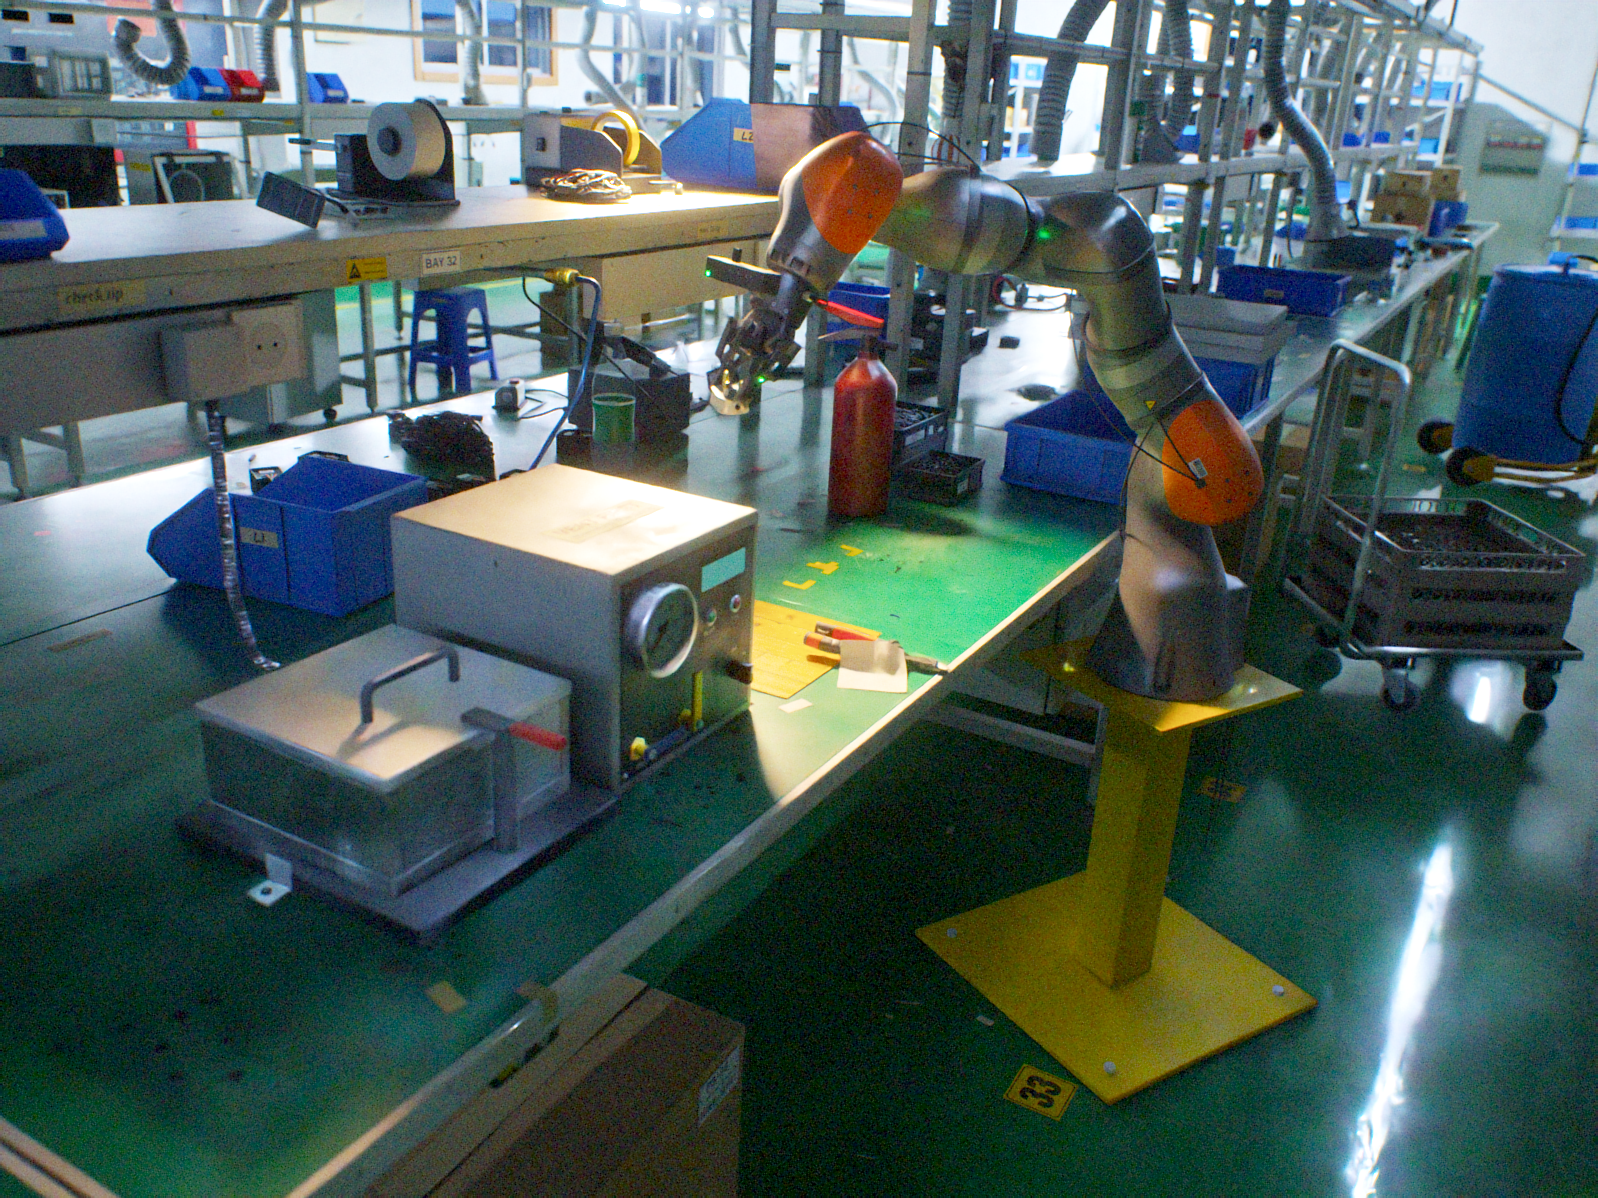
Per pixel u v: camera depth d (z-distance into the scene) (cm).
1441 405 741.5
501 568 135.4
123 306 130.0
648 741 140.2
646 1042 172.6
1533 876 283.7
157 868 121.9
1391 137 859.7
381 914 113.9
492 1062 102.7
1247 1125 210.1
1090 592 244.2
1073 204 185.5
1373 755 333.3
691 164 254.7
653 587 134.4
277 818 121.0
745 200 225.3
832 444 230.0
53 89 475.6
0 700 151.5
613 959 114.9
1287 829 297.0
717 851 129.3
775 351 168.5
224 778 123.5
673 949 245.0
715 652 148.3
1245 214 791.9
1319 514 385.2
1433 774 325.4
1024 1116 209.5
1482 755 336.4
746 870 270.7
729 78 1298.1
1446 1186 200.2
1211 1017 232.2
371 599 183.6
